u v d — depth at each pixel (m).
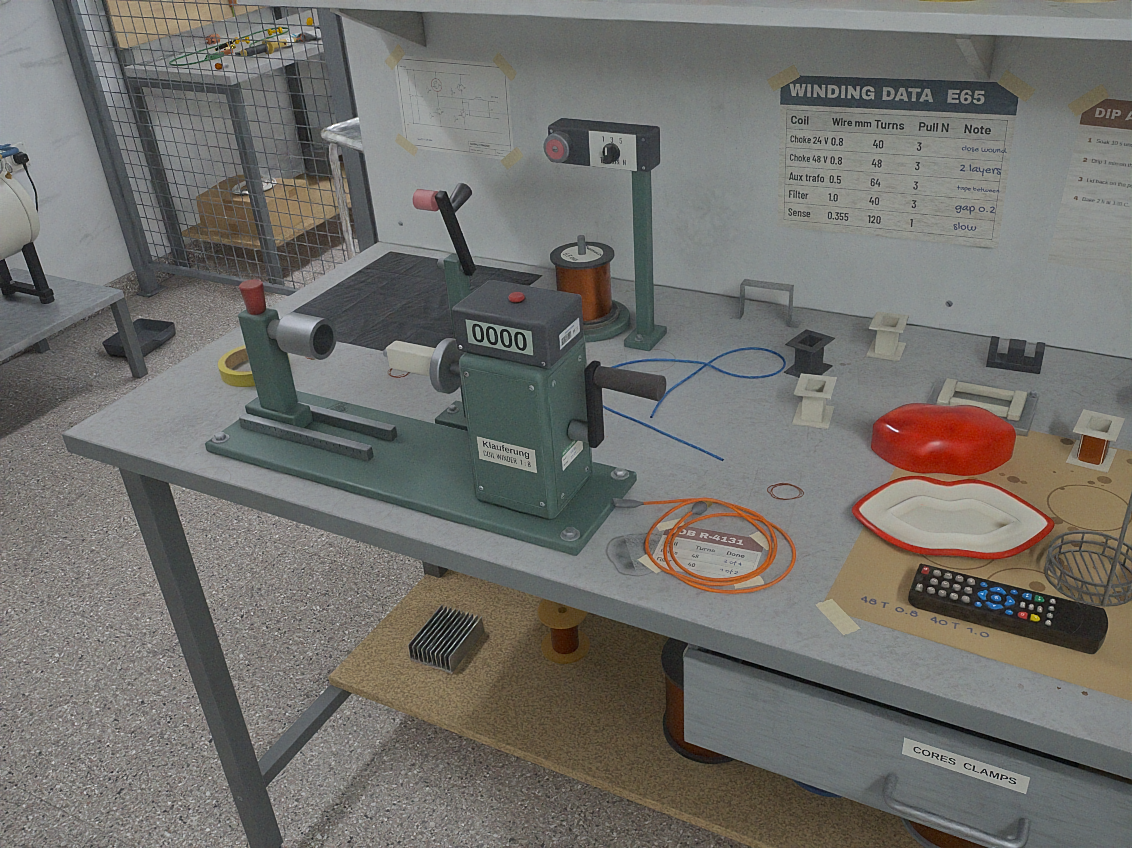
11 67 3.404
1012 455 1.194
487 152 1.675
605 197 1.616
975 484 1.134
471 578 2.163
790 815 1.634
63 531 2.733
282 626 2.372
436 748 2.047
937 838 1.556
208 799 1.976
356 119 2.558
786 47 1.376
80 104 3.650
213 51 3.840
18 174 3.500
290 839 1.890
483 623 2.046
